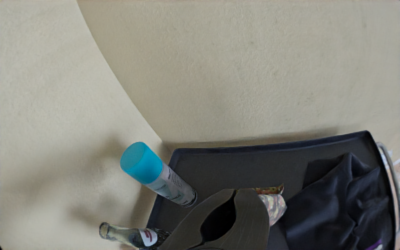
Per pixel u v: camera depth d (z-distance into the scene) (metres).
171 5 0.195
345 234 0.090
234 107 0.349
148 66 0.310
